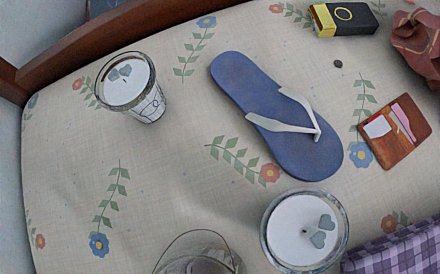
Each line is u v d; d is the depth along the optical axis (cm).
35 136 39.7
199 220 30.9
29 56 59.5
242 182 31.8
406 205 27.1
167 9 43.8
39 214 34.3
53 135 38.8
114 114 38.1
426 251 20.9
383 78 33.6
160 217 31.8
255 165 32.4
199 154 34.0
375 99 32.9
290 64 36.8
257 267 27.9
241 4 44.4
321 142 30.5
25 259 36.3
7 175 40.8
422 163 28.5
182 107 36.8
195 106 36.6
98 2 80.6
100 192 34.1
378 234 26.6
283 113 32.6
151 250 30.3
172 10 44.4
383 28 37.0
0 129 42.4
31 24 62.6
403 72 33.6
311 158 30.0
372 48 35.8
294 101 32.9
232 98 34.4
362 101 33.1
